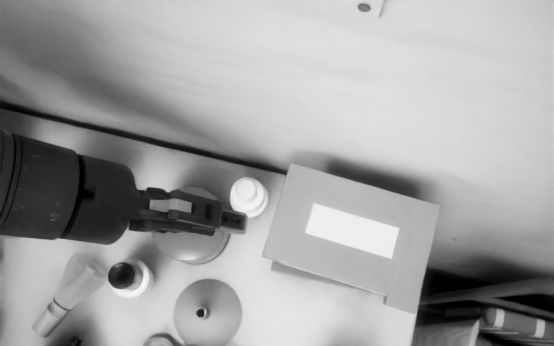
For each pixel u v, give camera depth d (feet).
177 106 2.215
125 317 2.524
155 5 1.460
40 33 1.838
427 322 4.069
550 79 1.330
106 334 2.508
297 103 1.872
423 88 1.538
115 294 2.551
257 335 2.490
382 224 2.073
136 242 2.607
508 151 1.820
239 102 1.999
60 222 1.497
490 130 1.696
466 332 2.957
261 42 1.513
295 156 2.479
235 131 2.343
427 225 2.069
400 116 1.763
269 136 2.294
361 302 2.513
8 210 1.408
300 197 2.107
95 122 2.771
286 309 2.514
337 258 2.047
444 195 2.490
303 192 2.112
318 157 2.407
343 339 2.476
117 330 2.511
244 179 2.324
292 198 2.107
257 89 1.840
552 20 1.114
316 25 1.357
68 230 1.557
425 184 2.400
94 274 2.576
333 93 1.720
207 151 2.775
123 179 1.611
